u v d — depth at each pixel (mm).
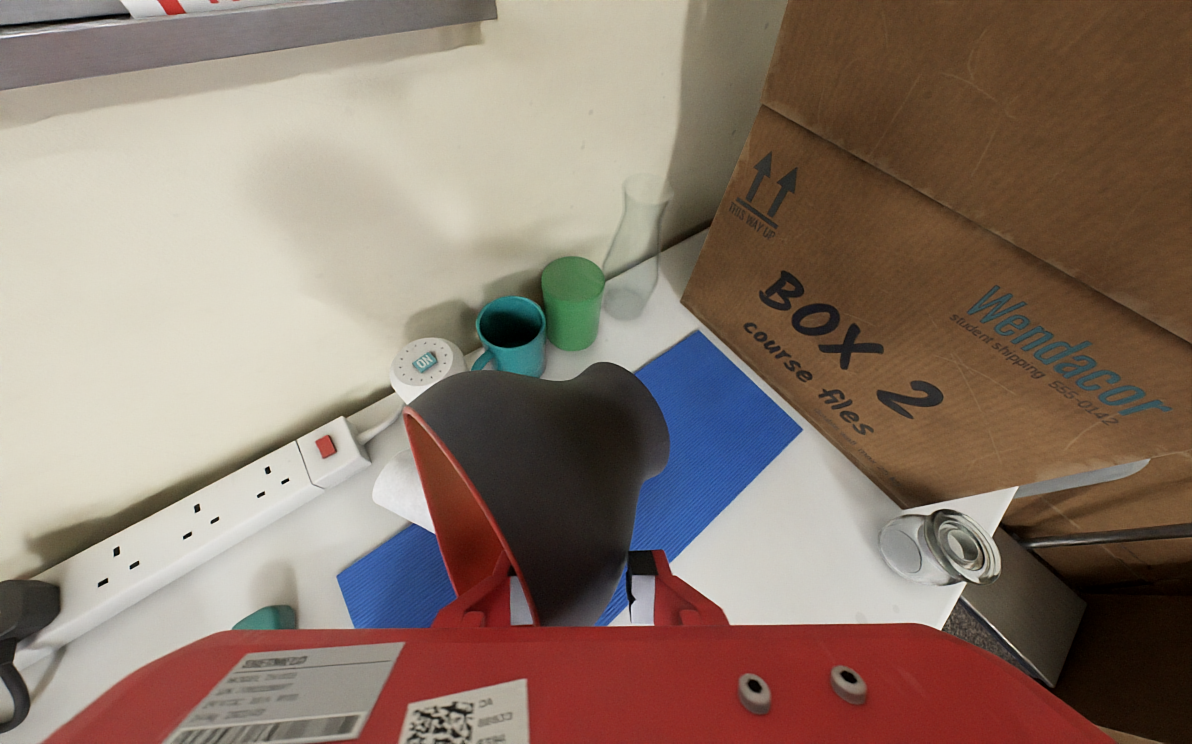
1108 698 844
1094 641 952
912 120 256
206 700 70
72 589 314
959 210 266
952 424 347
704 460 448
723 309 517
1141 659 856
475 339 541
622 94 399
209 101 219
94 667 311
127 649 319
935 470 383
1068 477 810
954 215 274
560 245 511
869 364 384
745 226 423
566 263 462
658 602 122
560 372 503
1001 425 316
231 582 350
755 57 490
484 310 430
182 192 239
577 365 511
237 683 74
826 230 353
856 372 400
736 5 410
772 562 398
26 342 243
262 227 279
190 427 358
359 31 192
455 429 120
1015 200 238
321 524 382
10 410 262
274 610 317
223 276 286
